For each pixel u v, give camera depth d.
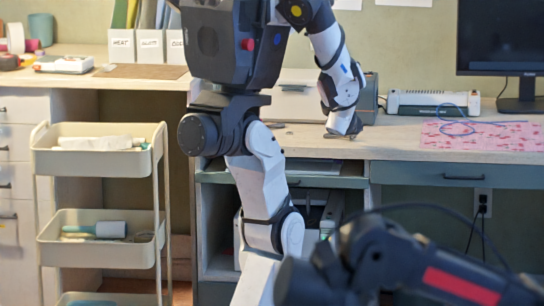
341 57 3.551
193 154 3.530
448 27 4.775
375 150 4.140
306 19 3.451
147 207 5.146
